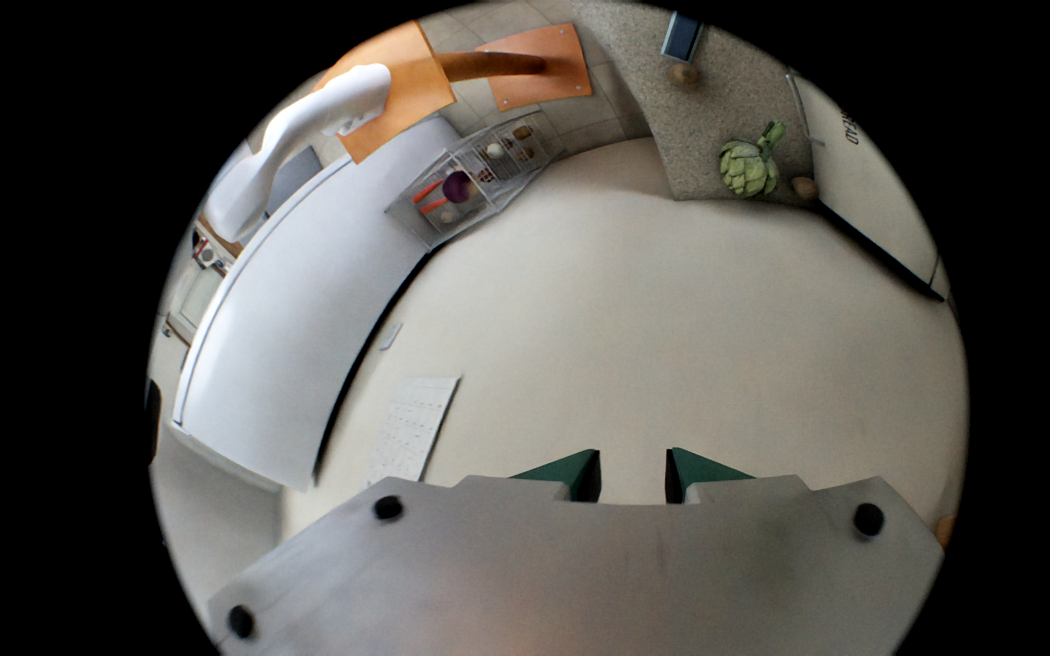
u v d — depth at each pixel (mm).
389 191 592
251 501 1001
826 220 159
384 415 432
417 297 681
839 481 105
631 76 117
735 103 93
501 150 595
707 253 243
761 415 159
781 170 155
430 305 571
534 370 289
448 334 437
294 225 341
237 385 308
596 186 477
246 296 278
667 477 80
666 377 212
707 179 249
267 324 375
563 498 54
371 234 606
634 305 261
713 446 171
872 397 101
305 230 386
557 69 356
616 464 203
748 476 53
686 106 140
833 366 133
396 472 337
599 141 722
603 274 307
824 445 122
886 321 94
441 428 330
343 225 501
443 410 331
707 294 223
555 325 305
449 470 290
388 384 500
